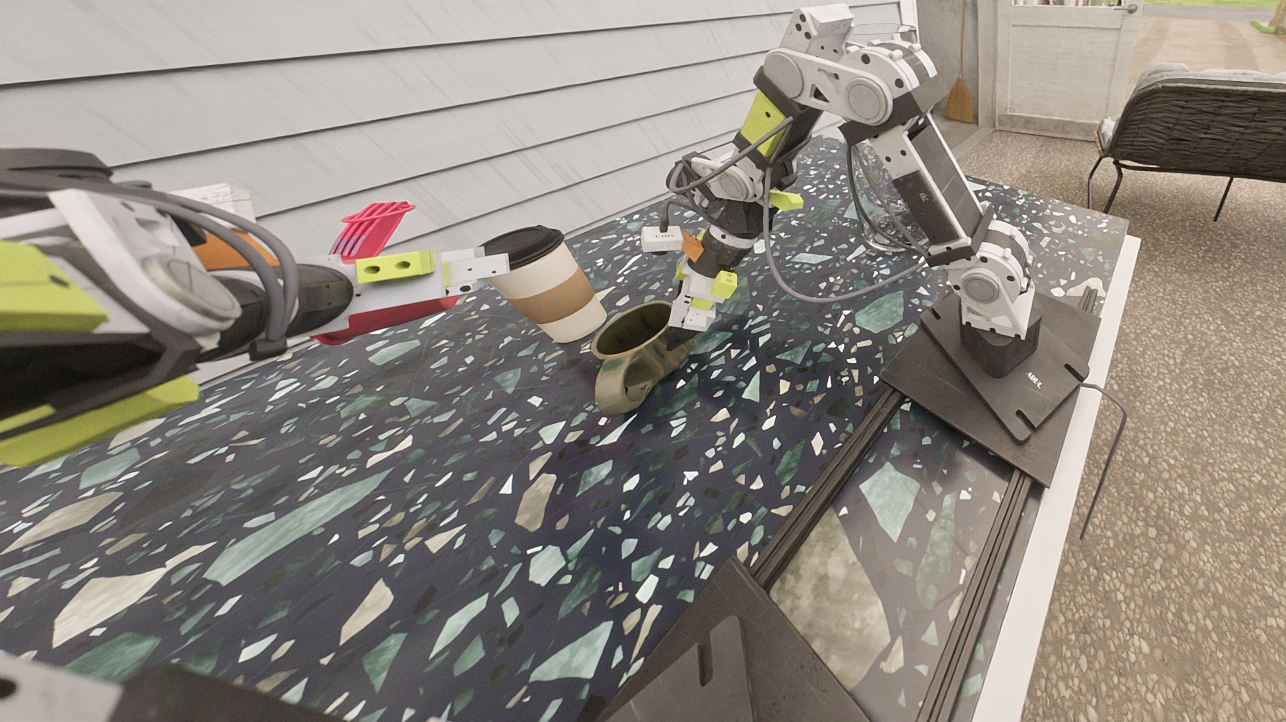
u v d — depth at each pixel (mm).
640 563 325
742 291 604
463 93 726
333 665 277
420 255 305
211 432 419
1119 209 2059
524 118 807
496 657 280
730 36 1138
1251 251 1744
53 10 452
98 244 163
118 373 160
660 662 262
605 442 409
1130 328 1367
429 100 694
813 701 248
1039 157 2648
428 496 367
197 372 569
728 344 517
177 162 530
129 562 326
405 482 377
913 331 535
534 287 468
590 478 380
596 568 322
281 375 479
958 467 387
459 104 724
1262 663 702
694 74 1078
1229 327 1369
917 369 456
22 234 166
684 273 465
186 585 314
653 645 285
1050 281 621
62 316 130
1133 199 2150
